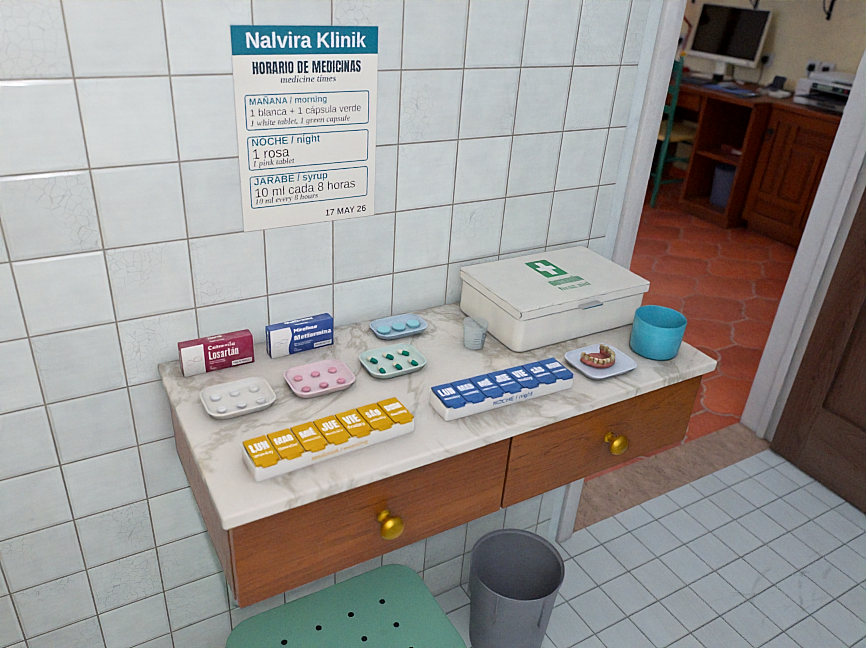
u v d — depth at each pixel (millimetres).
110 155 882
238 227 1011
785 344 2193
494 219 1245
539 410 995
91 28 811
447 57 1057
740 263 3706
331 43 958
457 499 987
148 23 838
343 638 1286
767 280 3524
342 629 1303
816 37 4035
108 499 1103
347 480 844
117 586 1188
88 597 1168
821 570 1825
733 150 4140
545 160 1244
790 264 3740
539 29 1117
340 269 1130
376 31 982
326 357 1086
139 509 1141
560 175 1277
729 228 4187
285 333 1064
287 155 998
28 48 789
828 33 3972
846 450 2032
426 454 895
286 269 1081
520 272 1217
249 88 930
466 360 1104
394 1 978
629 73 1252
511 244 1292
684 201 4346
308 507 847
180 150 923
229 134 945
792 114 3756
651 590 1733
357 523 904
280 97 956
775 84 4160
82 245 914
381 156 1076
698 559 1833
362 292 1172
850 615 1701
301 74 956
